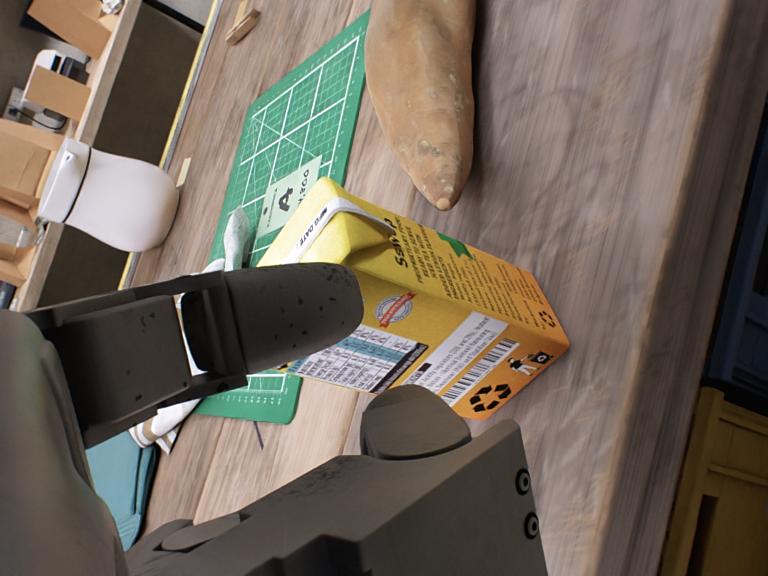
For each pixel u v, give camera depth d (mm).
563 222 262
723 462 719
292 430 388
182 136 838
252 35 713
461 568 79
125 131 2569
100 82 1866
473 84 342
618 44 267
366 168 410
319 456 356
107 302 124
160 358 126
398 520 71
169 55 2643
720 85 232
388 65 318
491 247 293
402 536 71
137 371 121
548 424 239
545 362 242
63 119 2328
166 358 128
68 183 679
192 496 478
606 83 266
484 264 242
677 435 231
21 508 52
